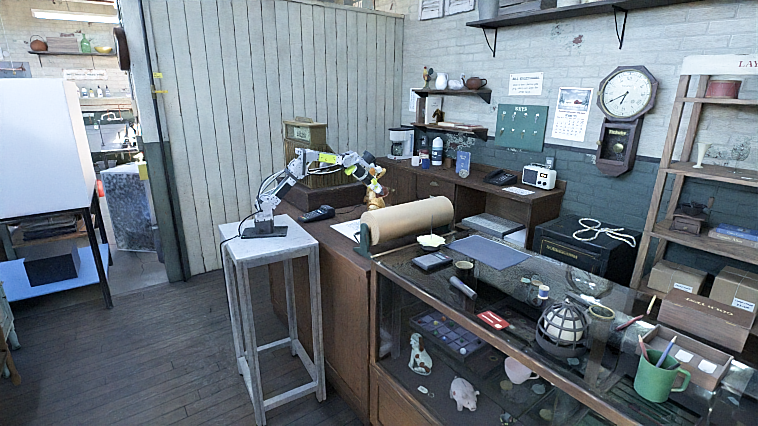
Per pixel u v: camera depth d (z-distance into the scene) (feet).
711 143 6.287
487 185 9.629
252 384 5.620
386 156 13.698
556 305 3.214
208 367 7.282
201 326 8.555
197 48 9.421
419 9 12.044
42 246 9.256
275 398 6.005
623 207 8.266
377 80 12.905
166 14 8.836
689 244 6.297
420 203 5.690
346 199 7.554
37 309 9.046
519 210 10.448
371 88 12.844
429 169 11.511
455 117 11.819
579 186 8.999
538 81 9.350
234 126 10.469
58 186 7.888
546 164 9.447
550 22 8.850
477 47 10.663
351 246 5.700
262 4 10.068
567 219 8.756
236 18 9.777
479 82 10.312
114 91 23.290
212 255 11.034
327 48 11.516
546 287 3.950
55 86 7.433
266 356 7.624
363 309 5.296
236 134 10.559
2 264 9.694
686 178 7.222
